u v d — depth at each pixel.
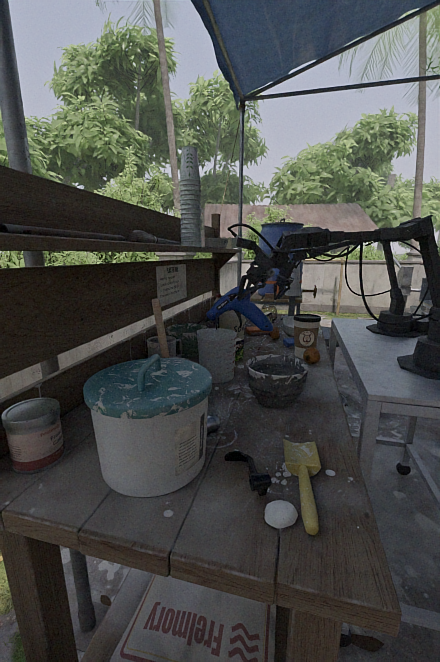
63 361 1.692
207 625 0.755
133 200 5.957
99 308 0.787
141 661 0.724
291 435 0.615
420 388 0.769
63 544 0.415
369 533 0.401
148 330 1.058
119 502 0.449
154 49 13.419
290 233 0.794
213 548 0.379
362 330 1.348
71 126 13.043
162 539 0.391
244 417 0.682
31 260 0.695
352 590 0.333
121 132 13.885
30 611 0.556
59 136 13.155
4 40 0.593
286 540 0.390
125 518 0.422
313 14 1.993
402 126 17.149
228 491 0.470
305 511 0.411
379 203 15.505
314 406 0.733
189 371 0.534
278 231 2.454
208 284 1.728
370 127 16.950
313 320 1.009
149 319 2.653
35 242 0.408
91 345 1.916
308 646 0.411
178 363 0.572
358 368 0.902
